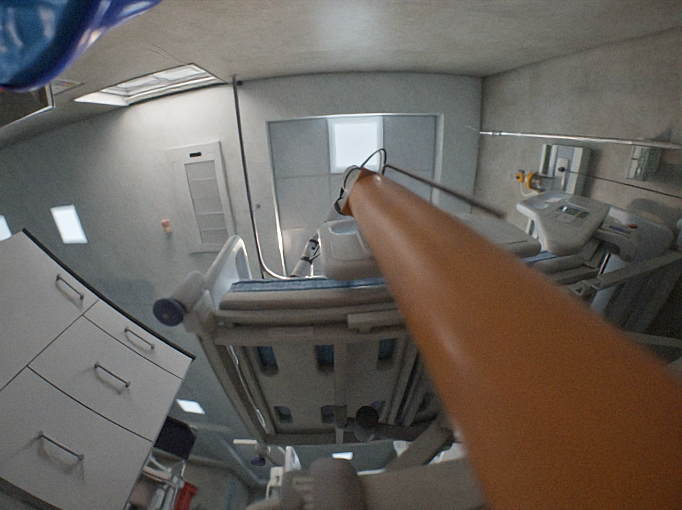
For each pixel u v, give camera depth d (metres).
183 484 2.193
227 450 4.888
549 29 0.761
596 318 0.091
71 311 0.774
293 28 0.999
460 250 0.195
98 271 2.705
